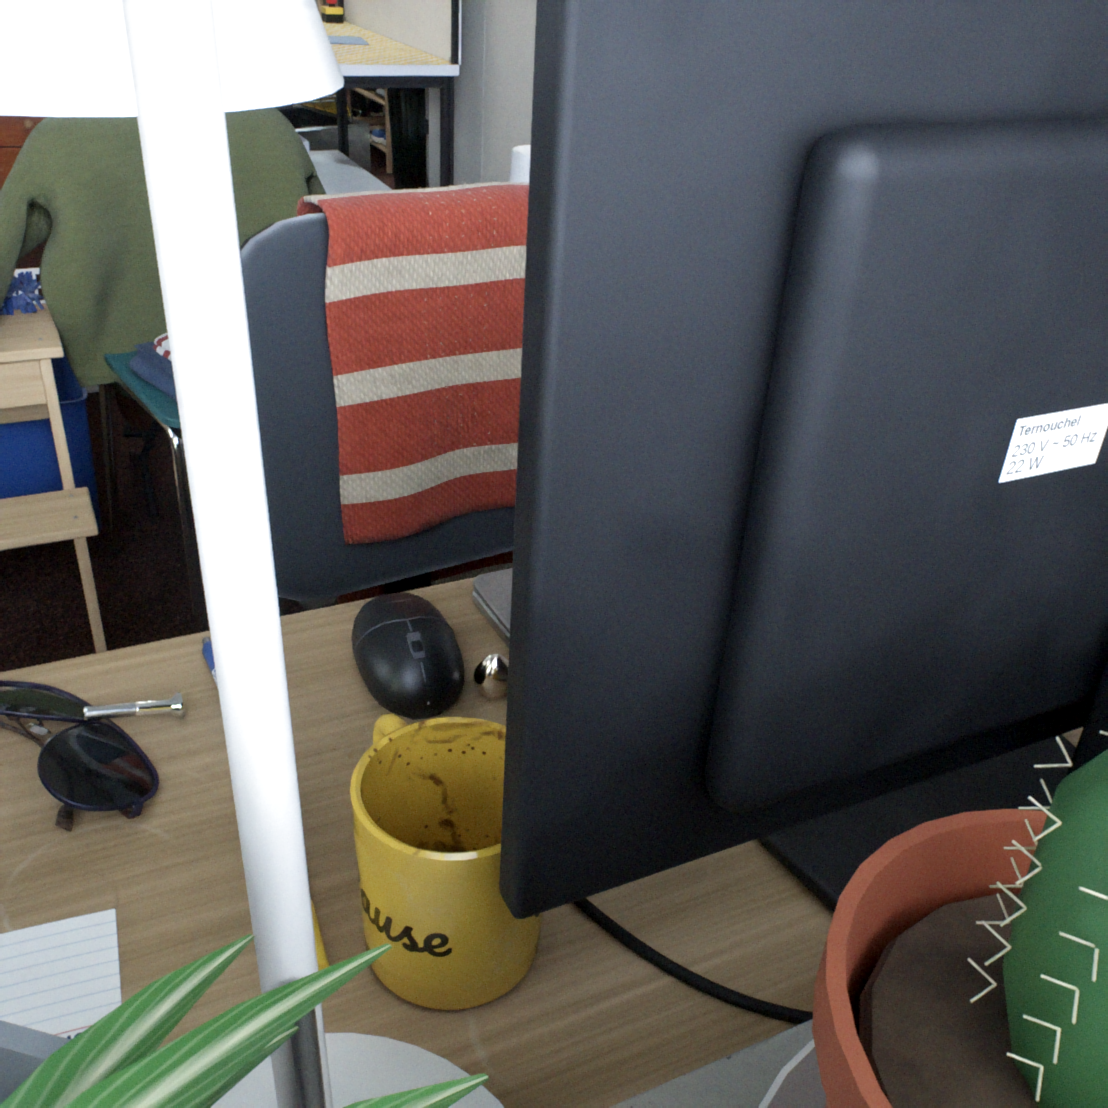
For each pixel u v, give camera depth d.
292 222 0.859
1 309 1.838
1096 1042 0.170
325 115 5.312
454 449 0.989
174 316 0.175
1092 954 0.165
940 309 0.307
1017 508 0.368
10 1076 0.151
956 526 0.358
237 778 0.215
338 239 0.849
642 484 0.319
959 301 0.309
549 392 0.290
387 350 0.914
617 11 0.247
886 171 0.276
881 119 0.293
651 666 0.359
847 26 0.275
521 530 0.320
